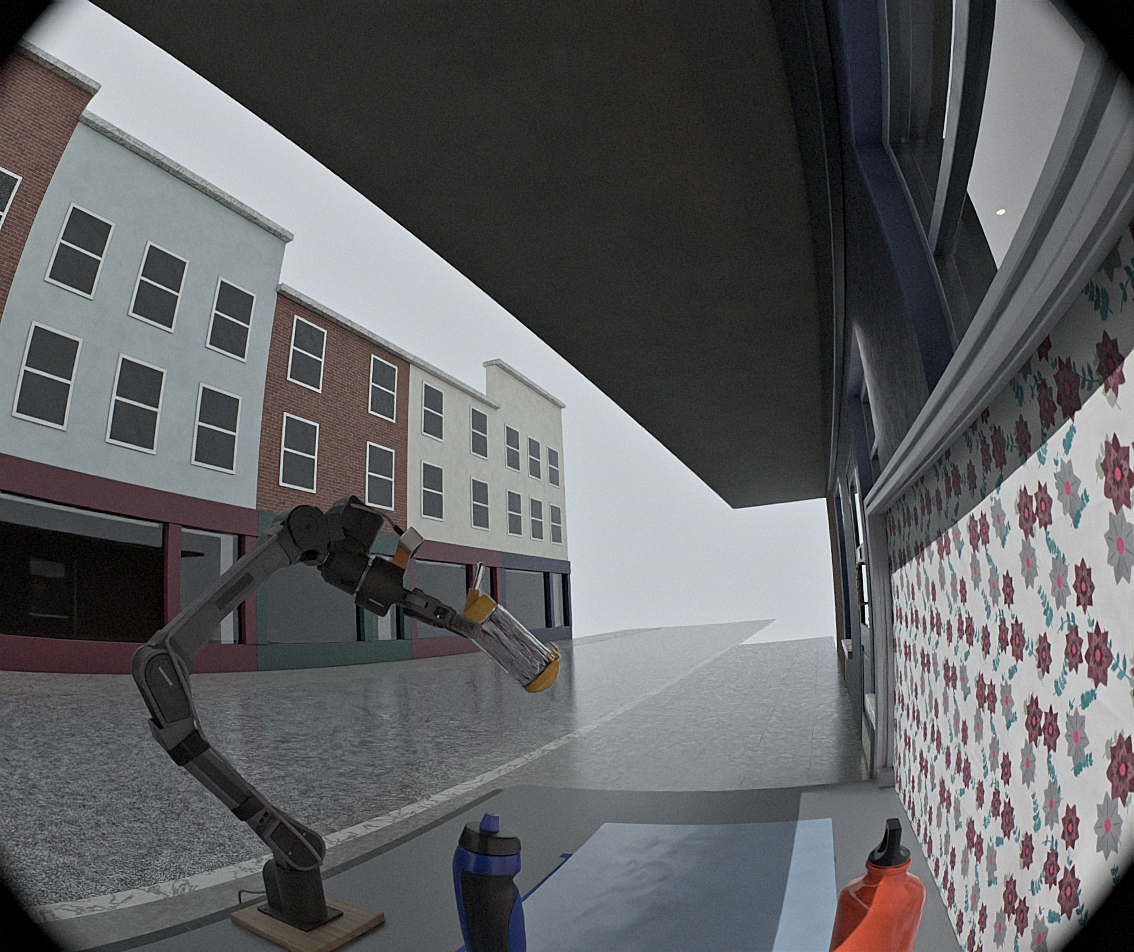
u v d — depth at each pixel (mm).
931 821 685
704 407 5871
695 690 8130
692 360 4709
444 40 1701
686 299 3723
